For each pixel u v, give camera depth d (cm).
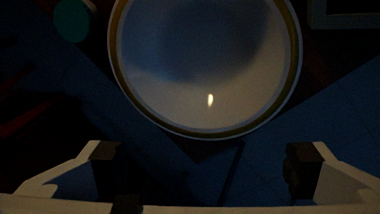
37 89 150.9
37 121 164.8
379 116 107.0
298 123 119.6
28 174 102.7
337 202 8.4
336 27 26.5
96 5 35.9
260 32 30.1
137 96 35.8
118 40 32.1
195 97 37.6
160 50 36.1
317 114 114.7
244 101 34.2
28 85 151.3
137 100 36.2
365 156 119.0
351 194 7.8
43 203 5.9
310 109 114.4
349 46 30.2
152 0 29.9
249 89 33.9
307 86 34.5
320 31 30.3
